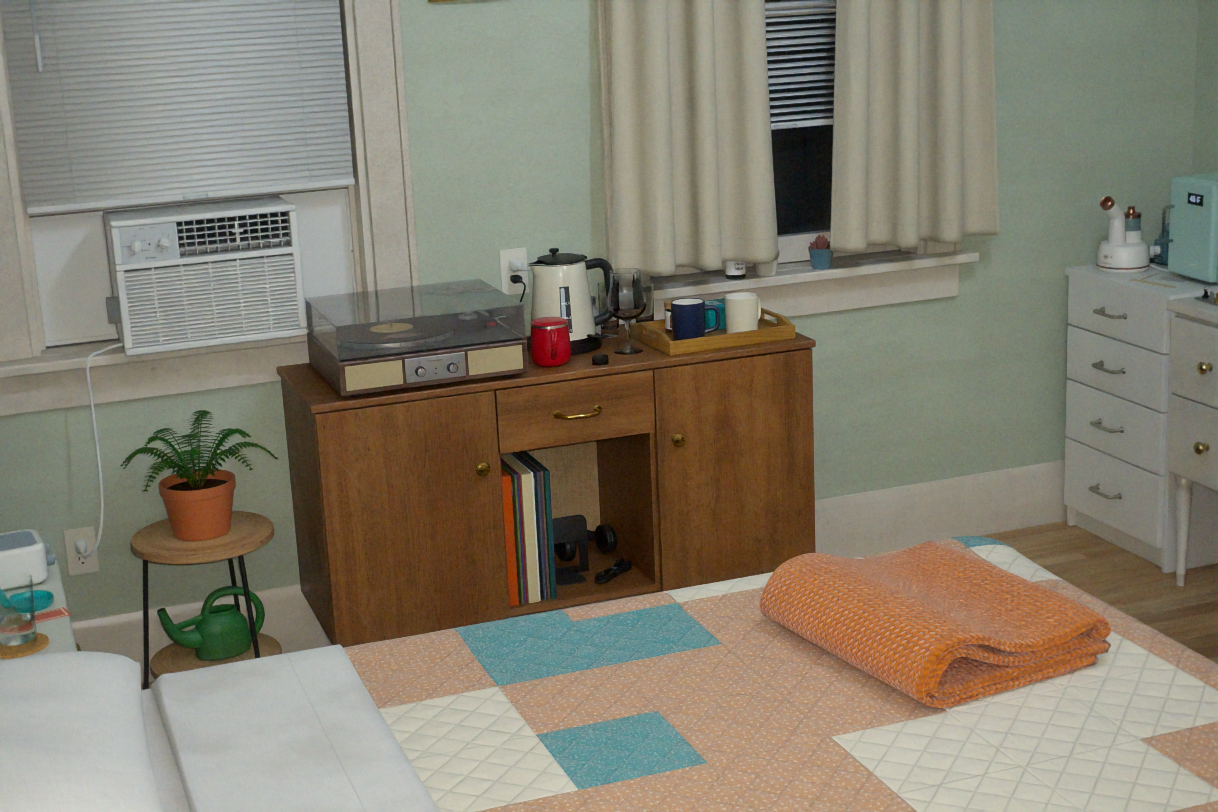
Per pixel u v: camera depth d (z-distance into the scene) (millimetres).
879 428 4898
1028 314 4980
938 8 4518
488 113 4318
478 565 4097
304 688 2765
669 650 2867
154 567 4288
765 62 4378
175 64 4060
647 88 4287
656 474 4217
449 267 4372
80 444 4161
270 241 4111
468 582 4098
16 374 4003
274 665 2850
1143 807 2299
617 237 4397
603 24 4338
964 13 4607
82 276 4167
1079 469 5000
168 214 4036
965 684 2617
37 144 3994
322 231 4340
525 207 4404
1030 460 5095
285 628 4422
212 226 4079
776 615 2891
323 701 2716
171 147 4095
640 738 2561
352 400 3908
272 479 4339
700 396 4194
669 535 4249
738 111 4424
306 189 4283
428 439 3985
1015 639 2656
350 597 4007
